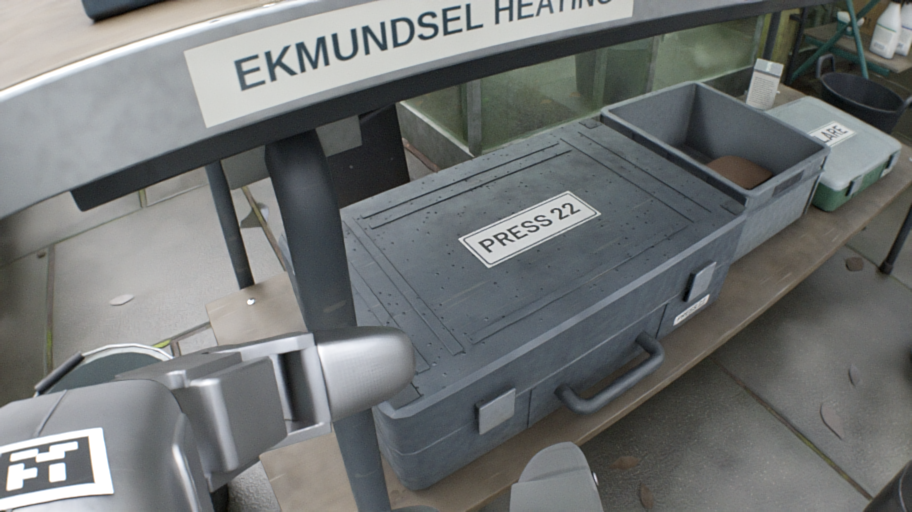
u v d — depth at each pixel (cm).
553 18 14.5
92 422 6.0
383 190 132.8
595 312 51.2
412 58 13.0
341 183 126.2
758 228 74.6
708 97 92.4
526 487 9.0
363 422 29.6
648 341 59.7
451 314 51.1
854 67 220.1
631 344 61.0
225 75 10.7
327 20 11.3
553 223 61.0
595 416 58.6
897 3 138.3
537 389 53.4
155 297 118.9
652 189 65.2
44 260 131.5
